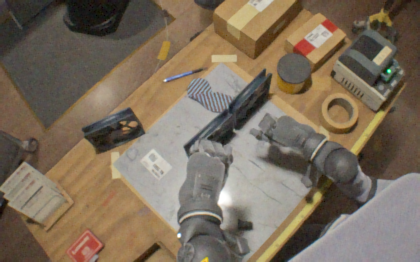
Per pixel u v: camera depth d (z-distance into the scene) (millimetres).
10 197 745
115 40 2168
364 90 968
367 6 2296
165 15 2253
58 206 855
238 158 943
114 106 1954
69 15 2143
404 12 2278
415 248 553
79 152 948
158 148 956
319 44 1047
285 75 969
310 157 727
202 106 1016
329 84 1049
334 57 1094
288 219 864
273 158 942
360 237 587
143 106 1018
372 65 907
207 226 452
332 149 721
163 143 963
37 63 2095
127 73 2055
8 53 2135
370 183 863
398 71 964
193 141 831
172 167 931
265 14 1042
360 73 936
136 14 2264
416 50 2129
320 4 2298
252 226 827
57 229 838
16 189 753
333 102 1000
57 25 2237
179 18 2243
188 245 415
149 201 885
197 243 415
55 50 2140
